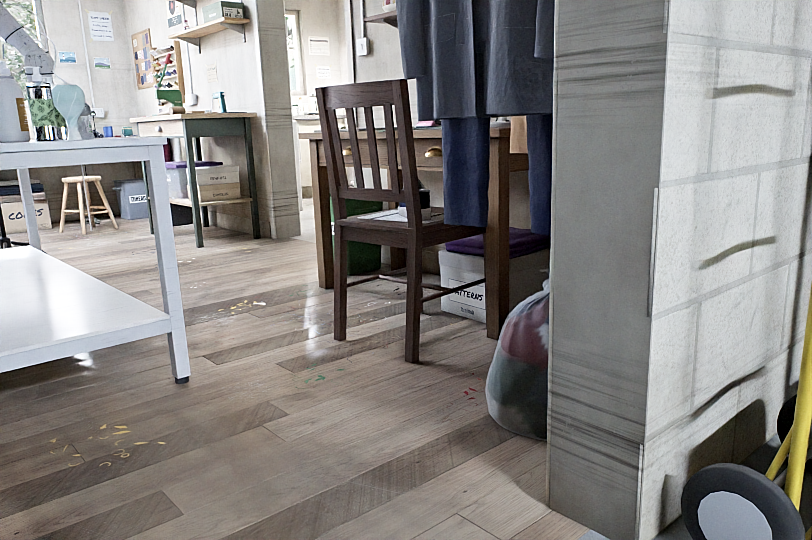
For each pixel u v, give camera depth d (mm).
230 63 4719
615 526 1208
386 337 2432
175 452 1615
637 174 1047
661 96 993
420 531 1268
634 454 1147
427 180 3337
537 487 1405
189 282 3431
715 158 1139
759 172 1278
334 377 2062
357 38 3560
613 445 1178
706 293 1204
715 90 1102
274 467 1527
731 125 1160
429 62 1619
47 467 1564
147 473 1522
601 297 1141
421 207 2188
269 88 4442
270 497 1403
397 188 2083
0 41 3676
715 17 1059
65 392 2019
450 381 1998
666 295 1095
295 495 1408
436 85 1574
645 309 1079
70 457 1609
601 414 1186
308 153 7045
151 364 2236
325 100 2196
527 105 1373
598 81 1069
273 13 4374
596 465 1216
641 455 1136
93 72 6047
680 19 986
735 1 1097
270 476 1488
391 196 2115
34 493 1450
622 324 1118
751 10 1142
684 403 1211
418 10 1591
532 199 1531
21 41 2521
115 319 1962
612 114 1061
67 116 2041
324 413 1806
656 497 1195
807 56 1350
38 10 5734
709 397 1289
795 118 1356
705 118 1091
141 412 1854
